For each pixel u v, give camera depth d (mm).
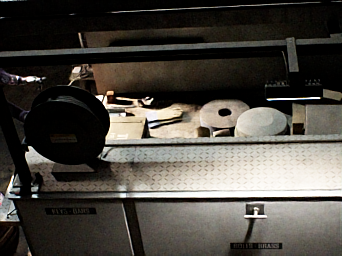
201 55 2309
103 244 2928
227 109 4010
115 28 2454
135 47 2347
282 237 2787
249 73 4193
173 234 2839
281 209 2674
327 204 2631
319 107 3528
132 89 4365
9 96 6093
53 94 2733
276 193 2625
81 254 2990
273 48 2263
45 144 2733
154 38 4086
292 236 2777
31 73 6400
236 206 2687
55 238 2932
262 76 4199
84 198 2728
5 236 4378
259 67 4156
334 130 3351
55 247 2974
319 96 2124
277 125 3241
